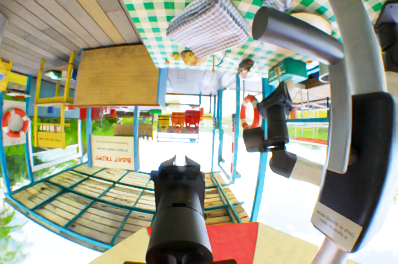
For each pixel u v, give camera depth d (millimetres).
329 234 86
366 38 66
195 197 164
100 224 1810
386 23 103
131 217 2253
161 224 103
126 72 1382
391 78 126
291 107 344
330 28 205
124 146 1469
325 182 108
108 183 3285
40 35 778
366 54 70
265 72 620
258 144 344
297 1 183
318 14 196
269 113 350
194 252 80
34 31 680
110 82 1367
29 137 1707
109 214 2124
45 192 1863
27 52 937
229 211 2474
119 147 1462
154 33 354
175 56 501
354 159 75
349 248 59
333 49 64
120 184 3312
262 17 63
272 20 58
